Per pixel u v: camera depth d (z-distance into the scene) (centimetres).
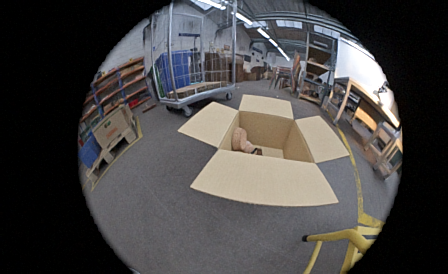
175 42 191.0
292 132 38.3
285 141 46.2
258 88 202.1
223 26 254.6
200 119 28.2
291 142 38.4
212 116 31.3
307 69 178.1
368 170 33.5
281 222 25.3
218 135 26.2
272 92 176.1
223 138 26.6
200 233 22.1
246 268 13.7
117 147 48.8
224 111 36.1
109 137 30.8
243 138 38.6
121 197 20.9
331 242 13.5
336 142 19.9
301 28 183.4
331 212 23.5
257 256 17.0
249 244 20.5
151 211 23.3
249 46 563.2
